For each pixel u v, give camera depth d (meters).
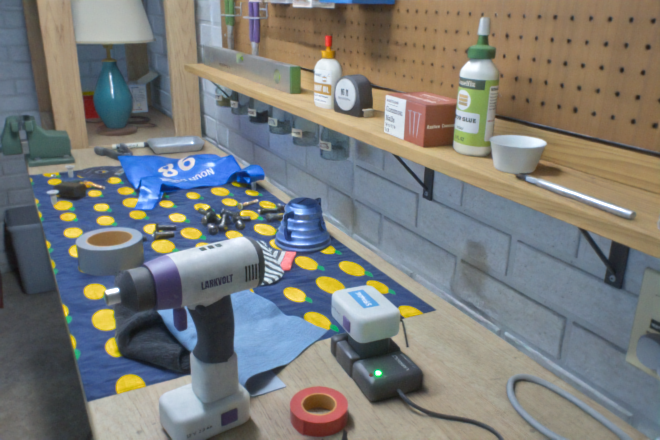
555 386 0.776
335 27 1.192
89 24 1.961
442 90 0.931
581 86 0.709
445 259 1.028
